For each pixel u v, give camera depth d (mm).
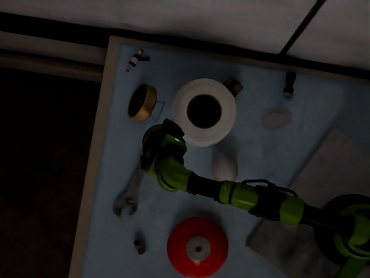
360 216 1804
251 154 2141
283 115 2146
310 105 2150
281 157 2142
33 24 2197
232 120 2040
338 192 2121
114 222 2128
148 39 2197
